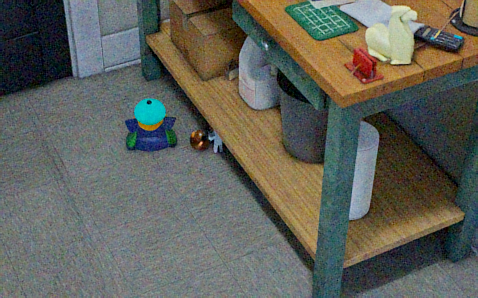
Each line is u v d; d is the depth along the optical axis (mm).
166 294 2758
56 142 3300
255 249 2906
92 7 3424
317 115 2739
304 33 2308
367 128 2587
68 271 2823
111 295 2752
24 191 3099
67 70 3569
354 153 2289
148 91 3540
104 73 3629
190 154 3256
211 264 2854
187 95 3206
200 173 3179
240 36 3178
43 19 3376
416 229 2673
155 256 2877
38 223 2982
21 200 3065
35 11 3342
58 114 3425
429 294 2767
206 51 3147
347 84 2143
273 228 2978
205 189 3117
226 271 2833
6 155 3242
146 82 3585
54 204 3052
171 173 3178
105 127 3368
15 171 3177
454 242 2827
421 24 2309
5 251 2884
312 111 2730
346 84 2143
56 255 2874
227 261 2865
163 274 2820
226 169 3197
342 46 2265
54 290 2763
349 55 2235
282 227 2982
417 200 2768
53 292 2757
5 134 3332
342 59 2222
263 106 3087
